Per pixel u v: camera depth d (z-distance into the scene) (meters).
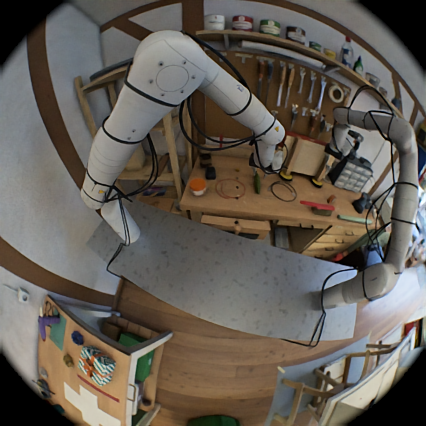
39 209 0.392
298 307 0.394
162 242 0.574
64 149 0.504
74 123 0.515
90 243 0.545
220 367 0.743
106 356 0.262
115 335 0.707
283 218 0.714
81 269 0.702
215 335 0.955
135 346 0.428
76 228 0.686
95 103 0.613
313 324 0.338
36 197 0.367
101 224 0.618
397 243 0.151
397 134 0.118
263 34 0.291
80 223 0.722
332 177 0.884
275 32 0.278
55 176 0.483
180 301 0.430
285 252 0.544
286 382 0.512
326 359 0.589
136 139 0.194
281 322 0.368
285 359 0.726
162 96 0.129
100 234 0.581
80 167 0.667
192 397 0.503
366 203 0.691
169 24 0.335
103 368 0.191
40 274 0.352
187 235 0.598
